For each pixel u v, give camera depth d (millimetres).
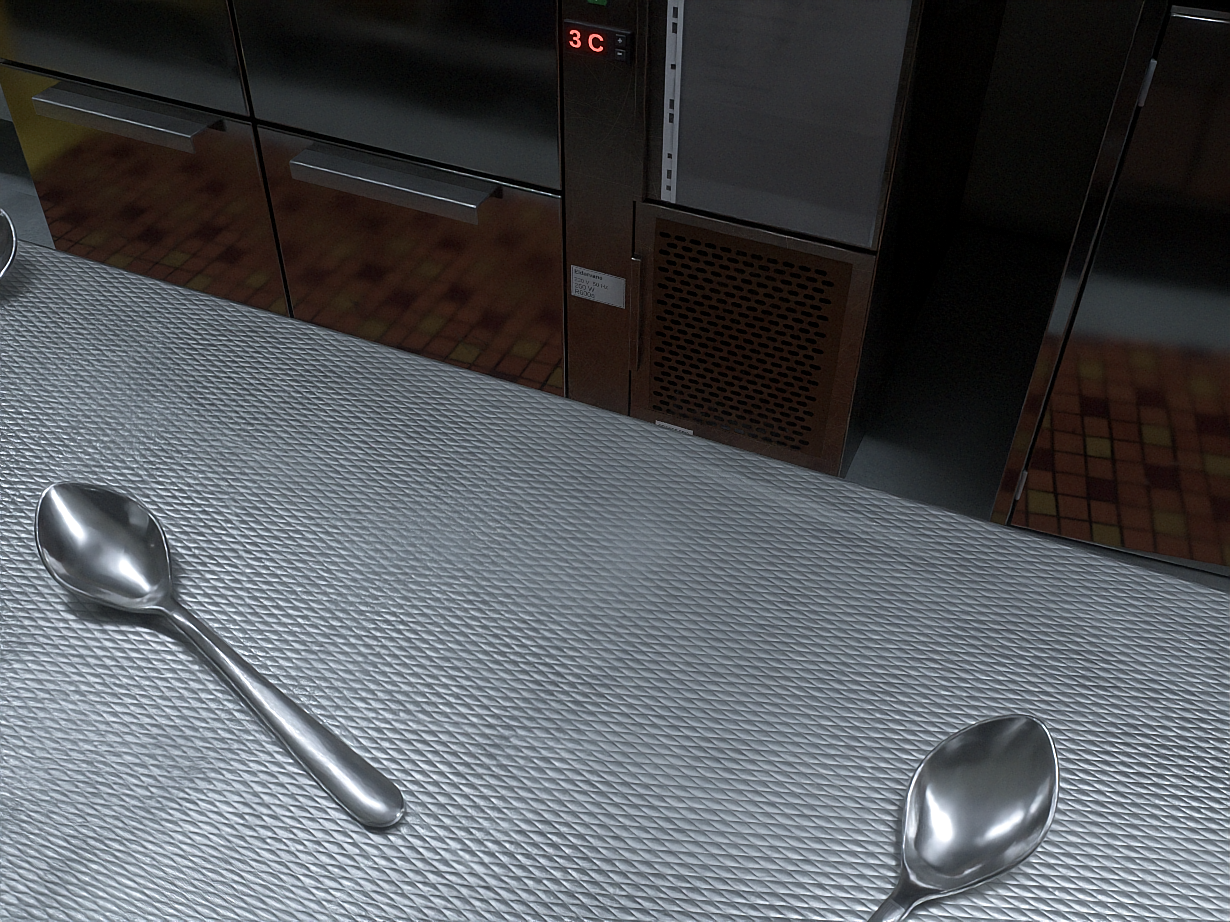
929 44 1206
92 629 447
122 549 469
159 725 416
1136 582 470
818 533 488
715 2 1185
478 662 438
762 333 1405
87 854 380
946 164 1613
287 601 458
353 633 447
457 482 508
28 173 2255
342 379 558
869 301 1329
